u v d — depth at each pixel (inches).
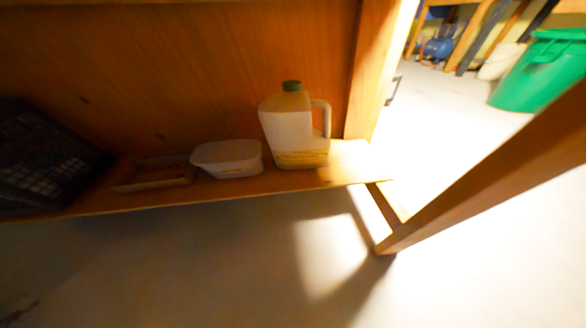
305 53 18.61
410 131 48.86
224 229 27.50
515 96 53.15
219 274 22.68
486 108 59.16
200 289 21.48
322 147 19.75
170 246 25.64
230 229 27.48
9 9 13.43
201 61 17.94
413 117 55.33
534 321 18.58
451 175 35.39
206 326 18.88
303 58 18.98
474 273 22.10
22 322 19.49
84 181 21.00
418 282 21.51
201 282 22.04
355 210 29.61
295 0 15.14
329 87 22.13
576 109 4.98
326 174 22.10
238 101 22.05
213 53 17.51
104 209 18.77
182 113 22.37
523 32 77.08
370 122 27.93
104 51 16.25
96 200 19.74
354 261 23.50
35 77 17.18
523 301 19.87
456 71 96.15
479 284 21.20
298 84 14.55
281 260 23.81
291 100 14.74
